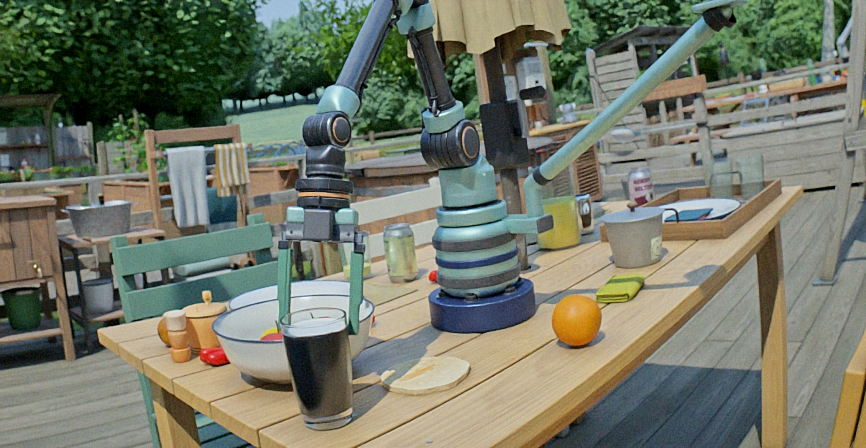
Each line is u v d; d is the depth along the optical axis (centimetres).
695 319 243.7
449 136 97.4
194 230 690.9
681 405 170.8
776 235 137.9
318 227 70.2
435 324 95.5
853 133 233.0
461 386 70.7
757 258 140.4
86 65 3676.4
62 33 3567.6
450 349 85.5
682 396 176.3
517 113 130.0
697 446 142.8
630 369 85.3
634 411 175.6
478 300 92.7
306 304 94.7
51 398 231.4
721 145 535.9
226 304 125.0
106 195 788.1
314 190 73.0
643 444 152.9
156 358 91.0
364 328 79.5
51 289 461.0
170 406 102.3
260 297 123.5
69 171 949.5
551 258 130.6
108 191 781.4
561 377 67.9
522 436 57.3
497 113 129.4
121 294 141.2
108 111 3939.5
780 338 132.1
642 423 165.7
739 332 214.9
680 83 565.7
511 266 95.6
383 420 63.7
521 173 348.0
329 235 69.8
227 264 383.9
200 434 118.3
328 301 94.1
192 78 4239.7
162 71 4168.6
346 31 2108.0
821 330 190.6
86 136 1162.5
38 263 285.4
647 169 159.4
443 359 79.0
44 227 296.3
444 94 99.6
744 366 184.1
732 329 220.1
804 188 426.2
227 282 156.7
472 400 66.0
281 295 70.5
